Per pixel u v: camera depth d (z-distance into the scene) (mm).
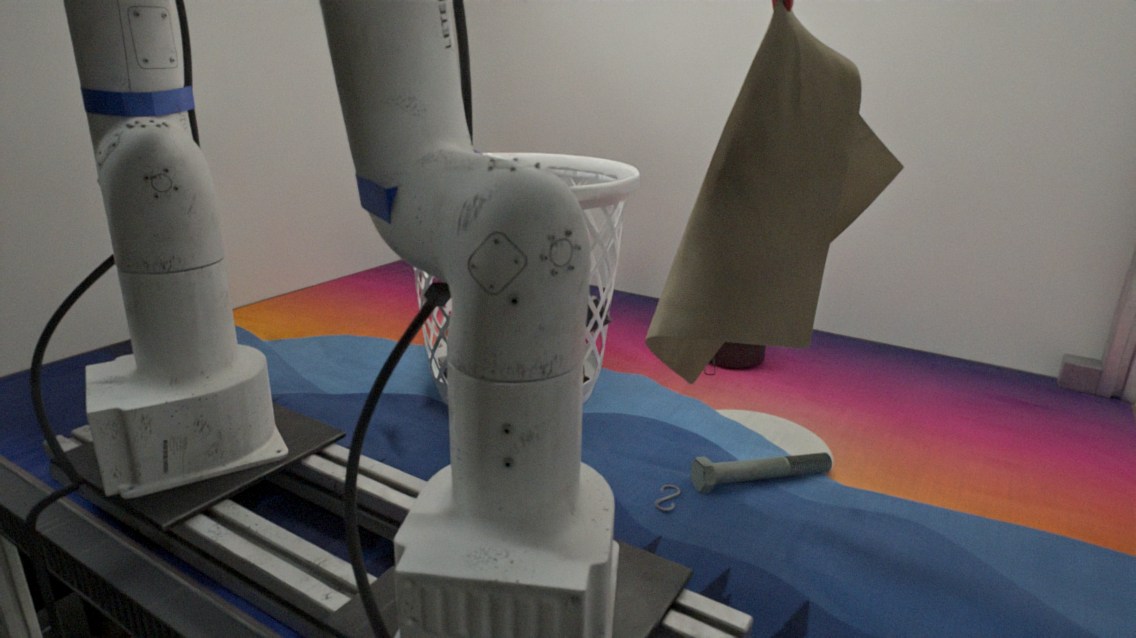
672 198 1169
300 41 1153
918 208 978
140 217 543
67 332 946
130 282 565
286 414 712
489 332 372
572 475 424
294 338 1030
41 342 597
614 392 879
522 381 384
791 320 575
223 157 1081
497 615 386
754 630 513
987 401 873
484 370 382
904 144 965
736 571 573
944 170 949
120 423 564
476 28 1282
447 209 377
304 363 946
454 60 454
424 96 435
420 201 399
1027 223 915
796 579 565
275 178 1164
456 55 1322
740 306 557
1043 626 522
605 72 1171
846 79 541
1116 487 698
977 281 964
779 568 577
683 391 885
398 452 737
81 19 596
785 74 531
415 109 433
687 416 823
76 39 602
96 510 634
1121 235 867
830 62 540
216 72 1046
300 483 652
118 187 535
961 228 957
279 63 1129
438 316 1128
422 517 431
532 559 397
